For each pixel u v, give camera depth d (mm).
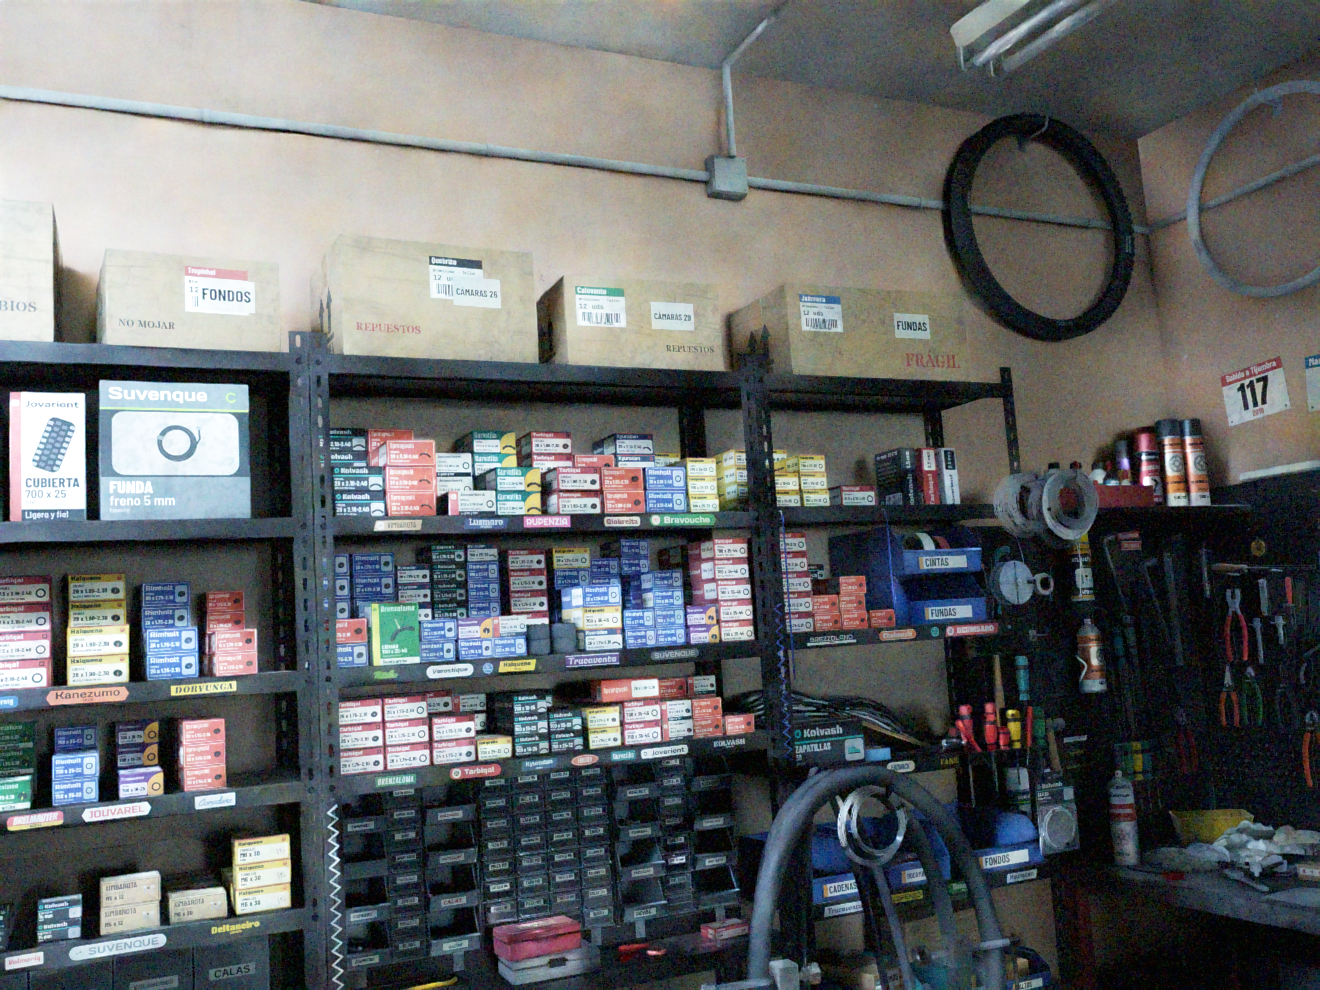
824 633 2657
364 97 2700
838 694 3016
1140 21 3005
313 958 2115
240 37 2599
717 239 3049
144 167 2479
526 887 2552
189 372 2293
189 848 2340
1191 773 3474
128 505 2108
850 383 2777
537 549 2589
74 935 1990
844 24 2925
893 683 3091
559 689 2705
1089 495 2921
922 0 2836
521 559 2571
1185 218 3579
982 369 3364
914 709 3108
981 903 2375
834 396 2940
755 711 2751
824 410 3103
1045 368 3466
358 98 2694
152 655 2094
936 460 3017
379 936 2396
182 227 2495
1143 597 3444
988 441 3339
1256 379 3380
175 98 2524
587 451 2812
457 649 2332
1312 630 3215
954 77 3248
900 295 2884
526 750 2353
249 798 2109
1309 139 3231
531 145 2861
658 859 2594
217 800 2086
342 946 2138
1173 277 3638
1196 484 3349
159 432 2146
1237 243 3436
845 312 2815
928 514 2822
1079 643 3304
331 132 2633
